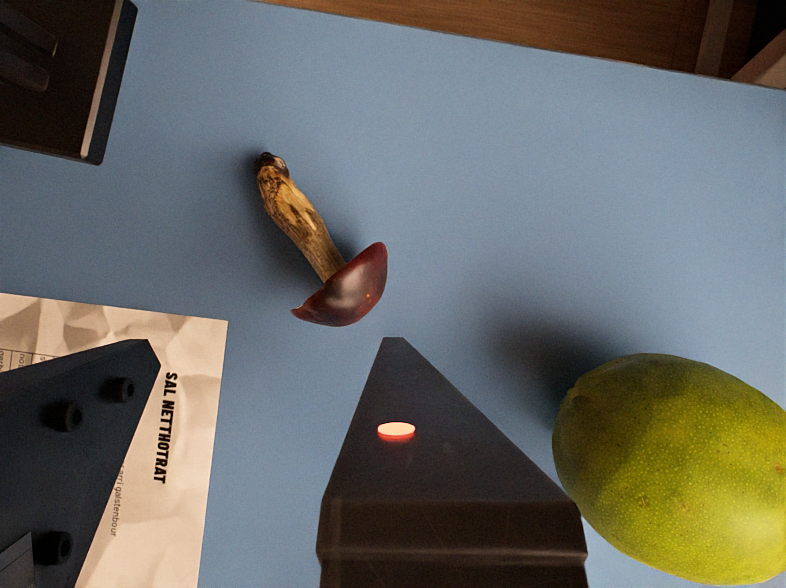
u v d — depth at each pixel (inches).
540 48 7.86
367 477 2.53
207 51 8.40
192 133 8.39
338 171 8.11
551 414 7.66
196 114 8.39
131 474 8.33
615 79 7.70
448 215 7.91
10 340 8.62
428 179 7.96
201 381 8.24
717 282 7.46
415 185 7.97
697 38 42.14
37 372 4.54
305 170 8.17
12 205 8.70
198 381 8.25
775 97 7.45
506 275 7.79
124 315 8.42
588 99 7.73
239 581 8.10
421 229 7.95
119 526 8.33
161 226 8.40
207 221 8.32
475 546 2.17
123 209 8.48
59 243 8.59
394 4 44.93
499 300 7.79
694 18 42.21
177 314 8.33
